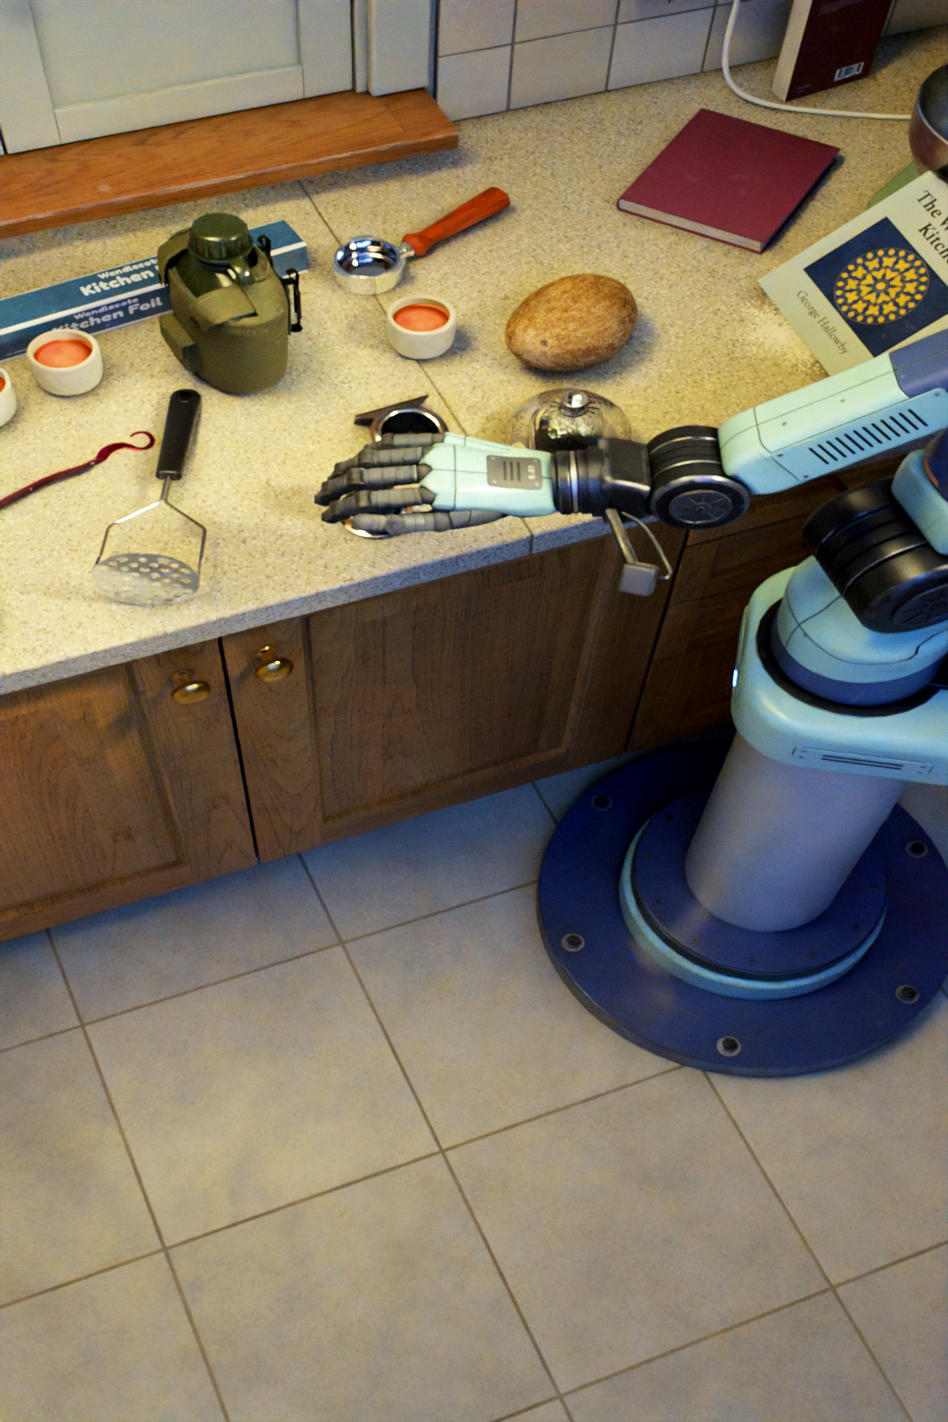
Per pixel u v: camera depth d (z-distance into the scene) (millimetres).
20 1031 2124
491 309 1778
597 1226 1999
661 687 2102
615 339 1674
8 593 1521
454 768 2091
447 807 2188
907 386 1300
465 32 1866
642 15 1939
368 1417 1861
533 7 1870
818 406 1339
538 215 1877
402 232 1850
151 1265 1953
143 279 1724
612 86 2020
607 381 1717
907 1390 1898
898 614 1459
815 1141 2073
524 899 2265
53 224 1765
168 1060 2107
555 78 1975
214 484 1611
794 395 1363
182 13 1736
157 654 1605
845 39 1981
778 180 1898
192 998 2160
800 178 1902
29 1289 1932
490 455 1392
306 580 1542
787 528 1851
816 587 1561
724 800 1913
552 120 1986
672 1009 2129
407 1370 1893
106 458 1625
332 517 1386
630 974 2157
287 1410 1863
